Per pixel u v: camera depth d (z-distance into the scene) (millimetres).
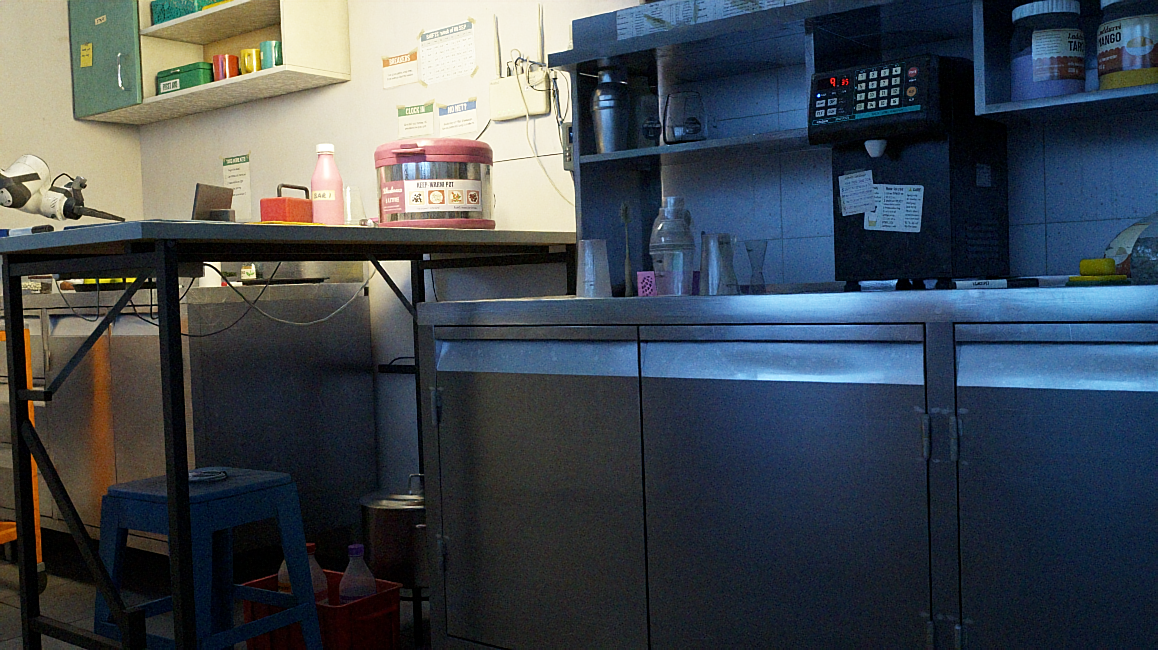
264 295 2920
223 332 2820
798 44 2136
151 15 3532
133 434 2925
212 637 2005
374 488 3222
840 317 1466
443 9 2993
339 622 2275
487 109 2913
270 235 1945
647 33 2210
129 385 2925
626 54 2167
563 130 2715
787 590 1536
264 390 2919
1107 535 1275
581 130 2325
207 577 2012
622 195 2469
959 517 1382
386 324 3200
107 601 1981
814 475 1501
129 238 1772
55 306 3147
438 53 3011
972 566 1374
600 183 2404
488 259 2844
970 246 1882
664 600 1666
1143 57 1683
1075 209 2027
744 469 1568
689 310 1611
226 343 2827
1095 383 1277
